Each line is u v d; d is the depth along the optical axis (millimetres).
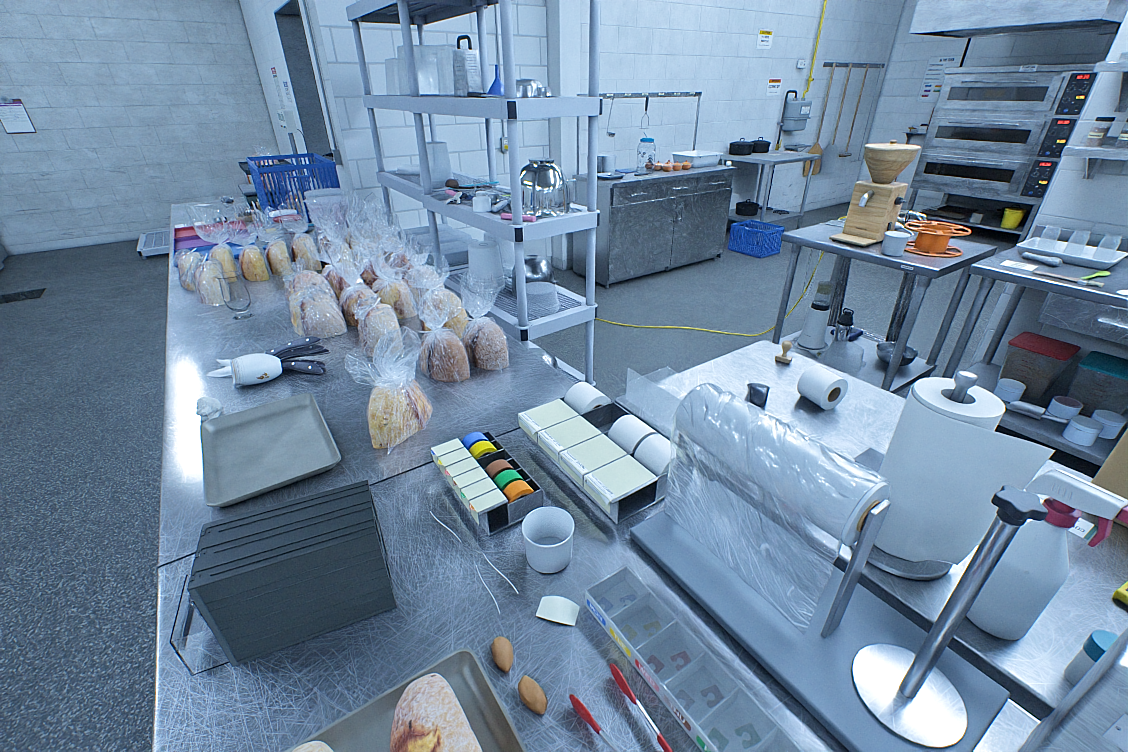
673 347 3471
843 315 2826
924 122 6697
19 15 4927
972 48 6091
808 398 1234
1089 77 4658
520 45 4034
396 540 877
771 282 4596
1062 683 660
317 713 635
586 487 931
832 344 2921
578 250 4656
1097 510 594
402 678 672
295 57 4517
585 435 1034
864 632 700
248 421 1192
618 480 915
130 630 1684
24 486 2302
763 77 5661
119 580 1856
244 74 6041
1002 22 4421
